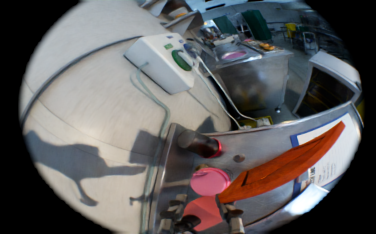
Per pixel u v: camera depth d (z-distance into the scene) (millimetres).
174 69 212
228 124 959
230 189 57
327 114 97
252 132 242
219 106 809
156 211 79
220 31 2571
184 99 371
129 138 158
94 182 54
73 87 78
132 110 183
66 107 66
